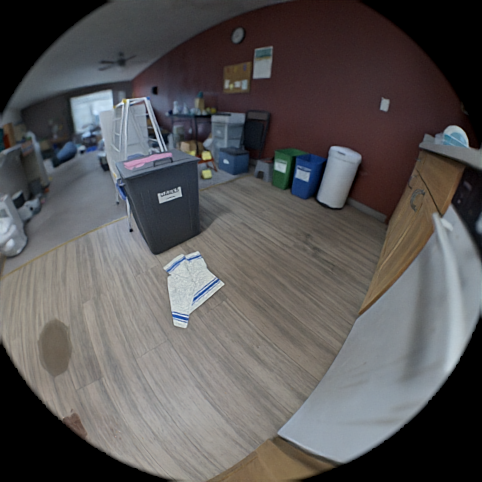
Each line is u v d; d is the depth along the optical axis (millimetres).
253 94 2113
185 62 2759
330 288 936
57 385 362
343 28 894
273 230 1361
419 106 833
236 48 1880
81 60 1946
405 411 82
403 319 279
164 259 1070
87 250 1067
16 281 704
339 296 890
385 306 439
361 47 915
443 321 138
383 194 1464
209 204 1637
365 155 1461
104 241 1158
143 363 580
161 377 547
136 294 851
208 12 1412
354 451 84
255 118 2233
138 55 2841
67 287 801
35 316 584
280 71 1674
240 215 1509
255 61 1811
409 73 733
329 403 286
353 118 1384
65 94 3845
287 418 434
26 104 2590
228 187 1958
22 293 657
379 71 944
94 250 1075
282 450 208
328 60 1232
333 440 144
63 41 909
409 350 183
